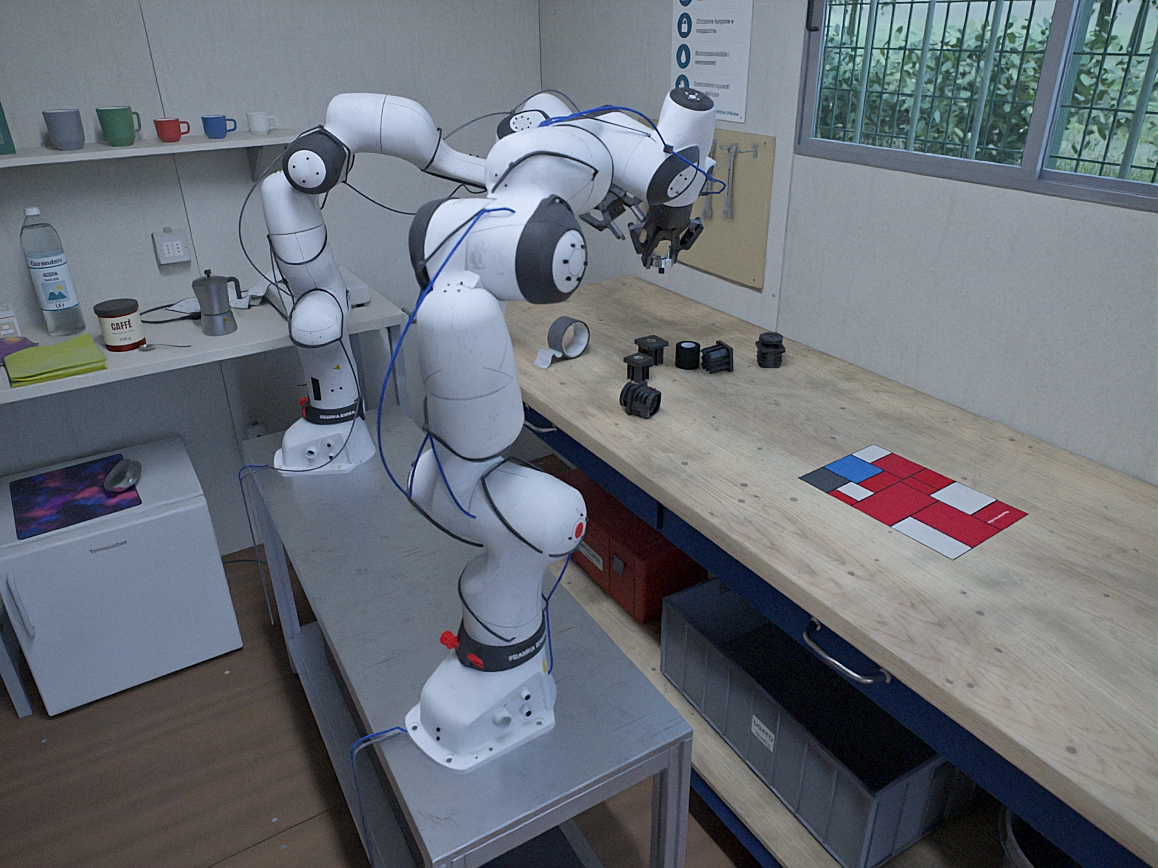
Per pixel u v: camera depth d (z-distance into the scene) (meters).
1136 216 1.308
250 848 1.774
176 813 1.856
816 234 1.884
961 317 1.618
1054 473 1.419
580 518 0.996
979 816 1.545
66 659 2.059
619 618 2.068
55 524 2.008
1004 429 1.571
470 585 1.071
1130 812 0.817
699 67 2.074
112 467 2.264
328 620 1.356
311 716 2.110
